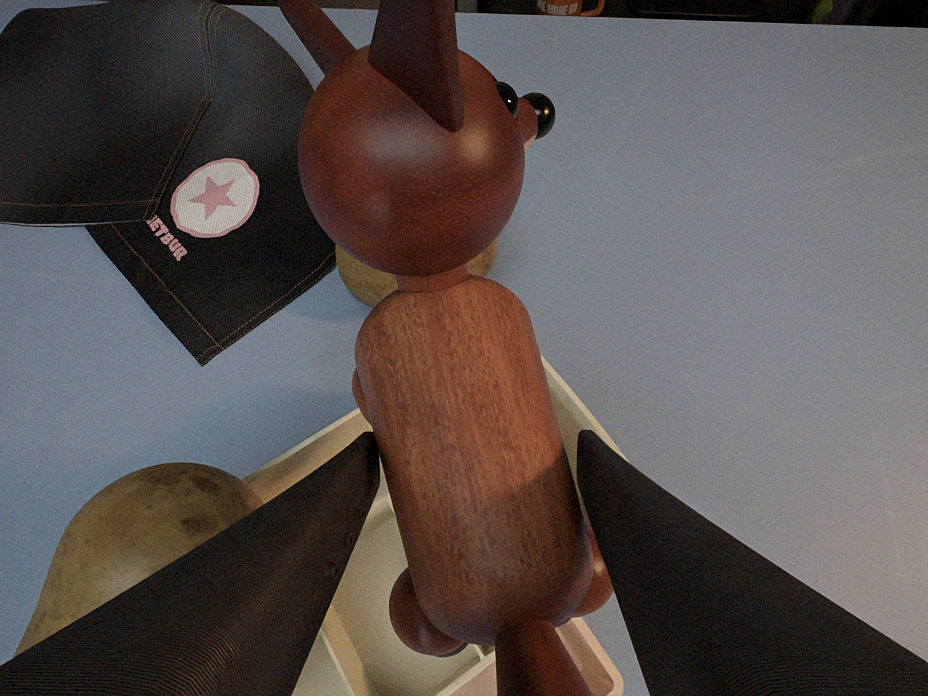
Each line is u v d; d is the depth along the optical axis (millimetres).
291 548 73
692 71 446
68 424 339
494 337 114
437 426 105
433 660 225
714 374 336
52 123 438
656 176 402
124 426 337
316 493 88
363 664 225
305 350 354
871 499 302
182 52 434
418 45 79
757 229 379
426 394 108
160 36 428
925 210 380
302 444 231
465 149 92
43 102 441
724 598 57
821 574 287
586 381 337
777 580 59
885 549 291
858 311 350
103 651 51
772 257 369
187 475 175
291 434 330
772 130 416
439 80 82
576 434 253
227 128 405
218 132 409
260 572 65
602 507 93
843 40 454
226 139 402
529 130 115
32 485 323
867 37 455
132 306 373
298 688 223
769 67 444
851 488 305
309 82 424
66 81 442
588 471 107
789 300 355
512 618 95
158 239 384
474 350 111
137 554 153
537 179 405
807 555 291
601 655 231
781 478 309
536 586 95
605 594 113
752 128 418
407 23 77
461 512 99
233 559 67
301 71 423
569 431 259
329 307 366
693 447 318
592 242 380
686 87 439
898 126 413
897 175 394
